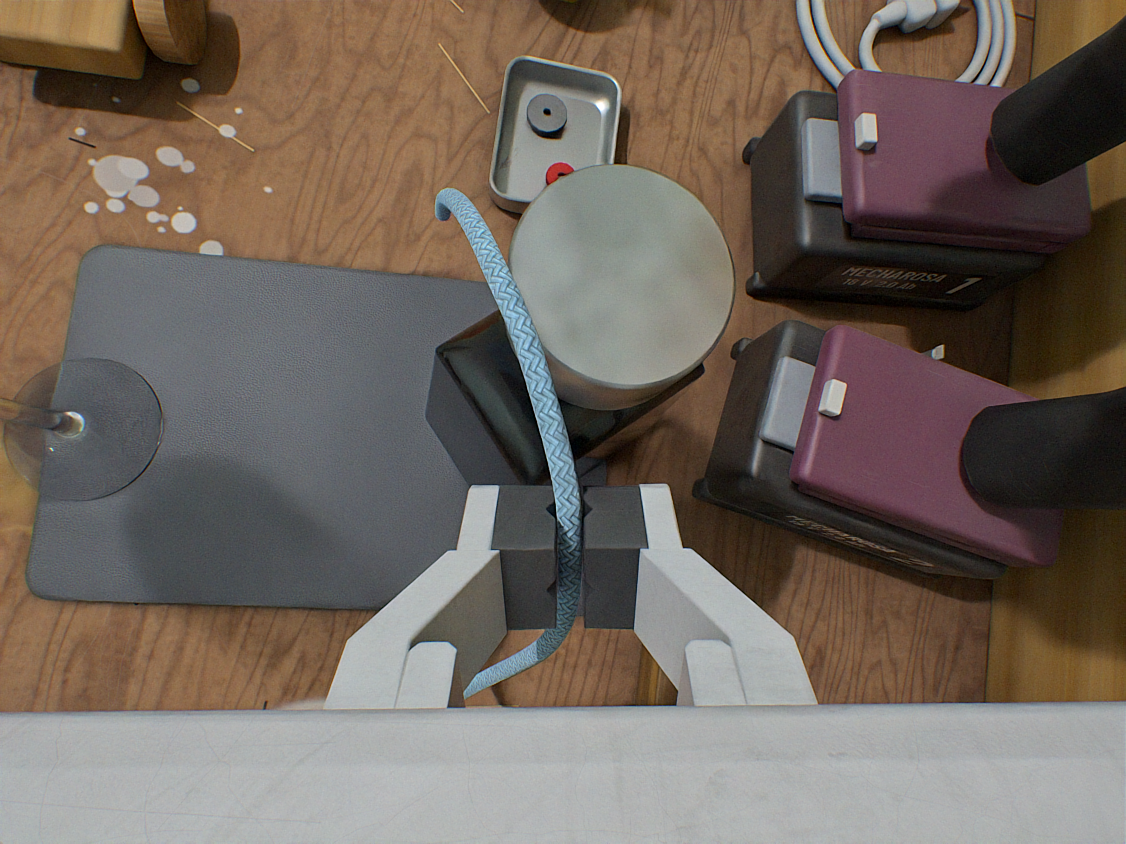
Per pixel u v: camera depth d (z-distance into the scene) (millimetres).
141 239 273
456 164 298
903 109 250
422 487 271
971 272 279
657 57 322
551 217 106
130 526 253
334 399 272
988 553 242
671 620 89
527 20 315
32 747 58
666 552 91
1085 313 286
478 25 310
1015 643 286
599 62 317
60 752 58
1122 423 170
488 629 95
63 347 262
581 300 105
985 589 306
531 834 52
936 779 55
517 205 288
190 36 274
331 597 260
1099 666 247
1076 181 257
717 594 83
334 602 260
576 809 53
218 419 264
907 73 343
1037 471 197
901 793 54
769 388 251
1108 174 289
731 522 292
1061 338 296
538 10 316
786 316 311
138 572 251
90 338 261
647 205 109
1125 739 58
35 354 261
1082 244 295
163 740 59
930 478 229
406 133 297
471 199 297
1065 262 303
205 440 262
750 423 252
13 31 243
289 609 260
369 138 294
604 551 92
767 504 251
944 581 303
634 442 291
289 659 258
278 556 259
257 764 56
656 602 92
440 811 53
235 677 254
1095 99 208
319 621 261
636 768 56
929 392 234
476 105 304
